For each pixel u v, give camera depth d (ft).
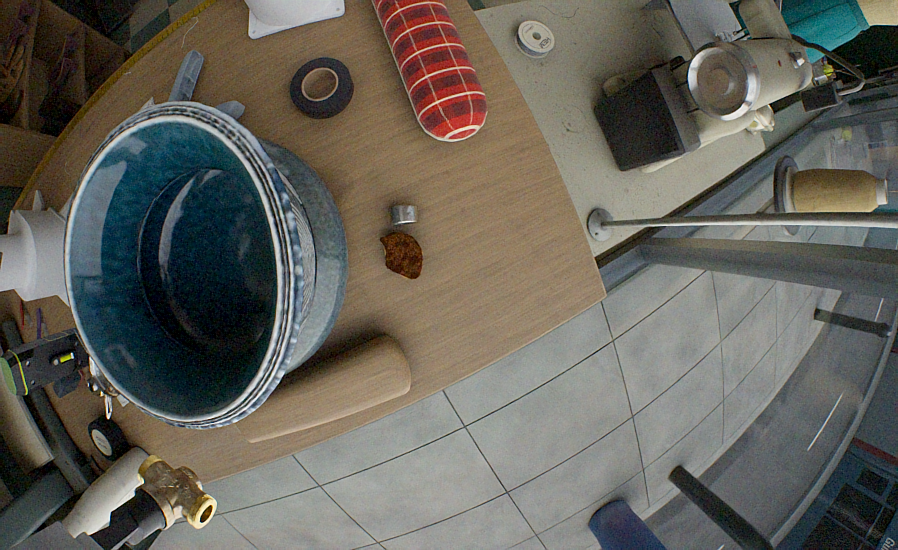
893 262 0.402
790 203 0.632
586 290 1.191
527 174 1.093
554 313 1.181
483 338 1.149
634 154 1.419
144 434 0.968
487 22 1.405
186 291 0.872
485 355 1.160
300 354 0.803
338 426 1.111
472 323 1.135
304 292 0.639
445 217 1.070
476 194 1.075
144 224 0.617
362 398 0.959
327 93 0.944
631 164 1.481
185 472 0.736
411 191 1.040
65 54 1.402
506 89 1.037
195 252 0.881
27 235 0.532
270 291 0.956
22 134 0.921
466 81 0.829
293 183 0.723
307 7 0.802
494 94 1.034
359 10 0.907
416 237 1.064
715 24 1.215
